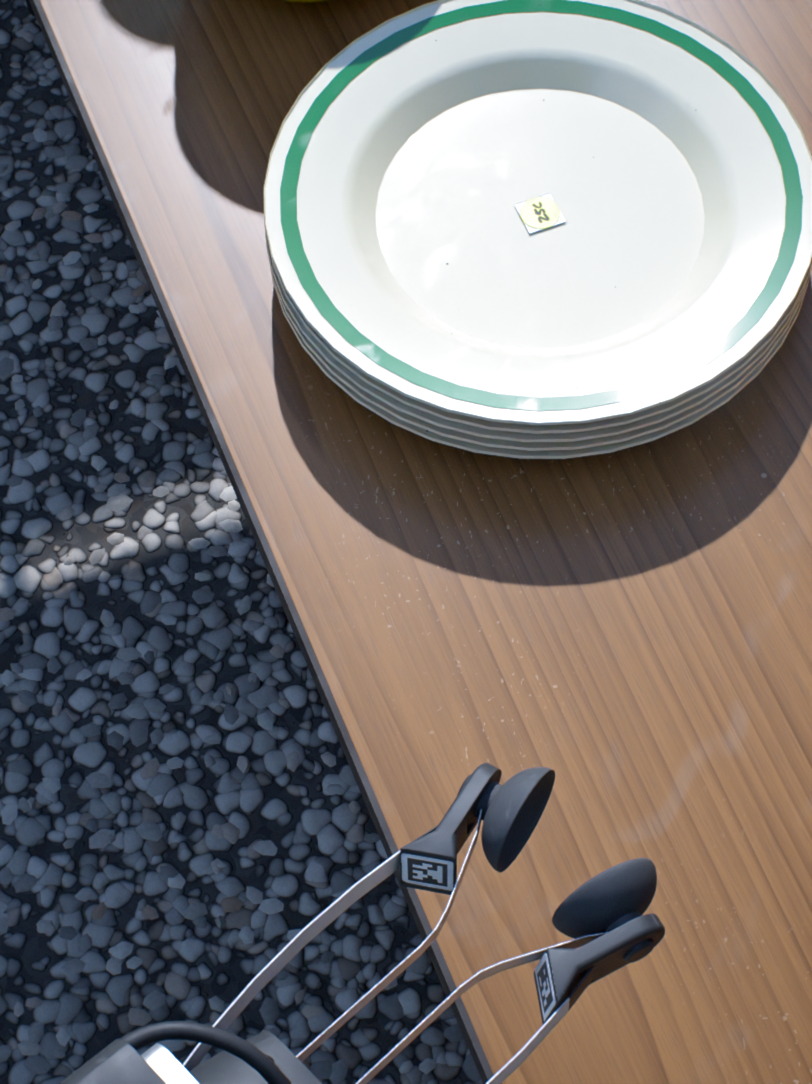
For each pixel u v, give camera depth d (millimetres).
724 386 1066
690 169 1134
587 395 1051
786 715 1021
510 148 1144
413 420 1070
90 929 1765
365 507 1081
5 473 1974
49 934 1763
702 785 1006
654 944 784
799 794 1002
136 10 1243
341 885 1778
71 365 2029
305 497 1085
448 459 1093
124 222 1181
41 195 2126
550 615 1050
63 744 1844
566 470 1089
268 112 1204
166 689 1864
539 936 973
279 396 1114
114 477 1969
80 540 1939
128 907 1773
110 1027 1725
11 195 2127
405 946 1751
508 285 1102
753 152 1121
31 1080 1706
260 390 1116
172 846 1797
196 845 1797
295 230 1102
